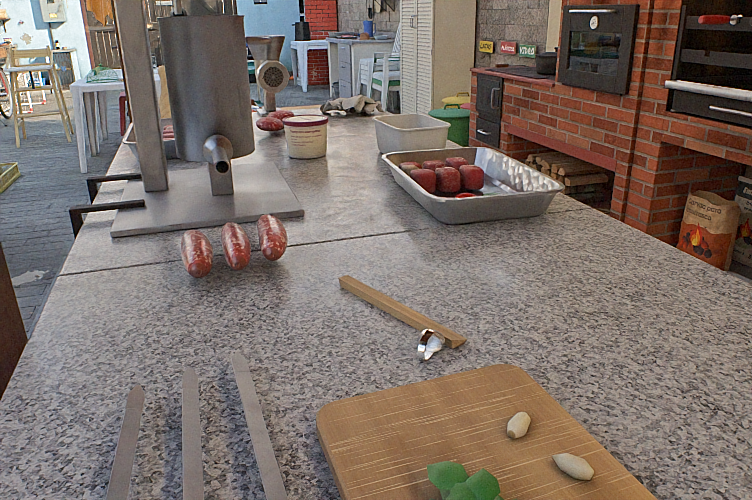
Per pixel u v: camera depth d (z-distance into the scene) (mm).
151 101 907
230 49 891
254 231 804
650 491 357
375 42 7210
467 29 5246
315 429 419
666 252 709
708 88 2187
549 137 3308
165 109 1490
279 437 412
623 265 676
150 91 902
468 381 443
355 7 8874
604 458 363
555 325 551
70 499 359
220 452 398
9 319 698
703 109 2278
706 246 2506
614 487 340
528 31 4487
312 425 424
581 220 822
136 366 498
